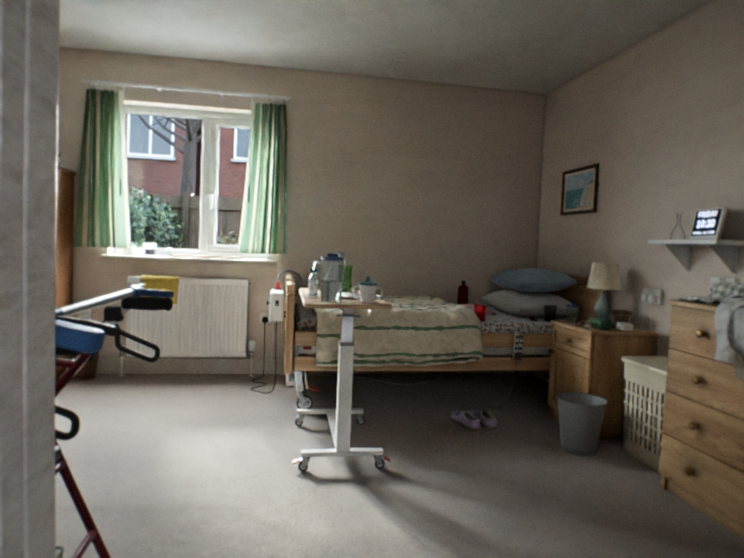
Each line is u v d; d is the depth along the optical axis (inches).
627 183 130.02
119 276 152.69
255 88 156.22
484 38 129.56
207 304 154.21
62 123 147.47
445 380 162.83
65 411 28.17
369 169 163.75
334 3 114.10
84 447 99.00
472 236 171.04
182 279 152.31
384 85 162.97
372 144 163.44
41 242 6.72
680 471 86.31
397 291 167.73
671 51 115.89
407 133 165.18
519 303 140.46
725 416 77.89
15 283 6.08
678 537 75.32
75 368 45.70
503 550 70.62
